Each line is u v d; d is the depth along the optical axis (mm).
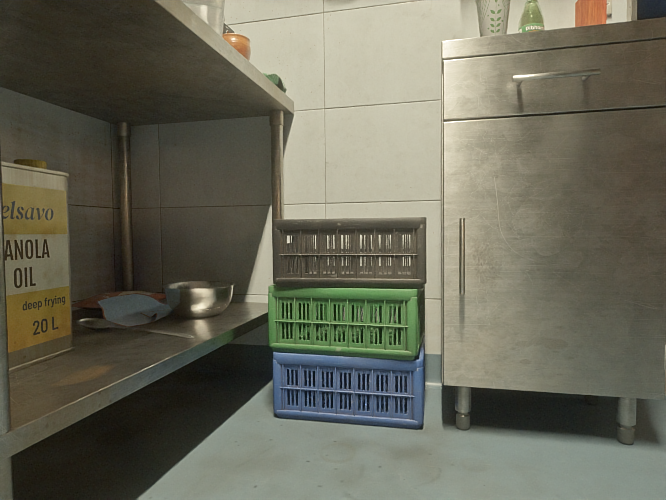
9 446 517
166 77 1104
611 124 930
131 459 953
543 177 964
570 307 962
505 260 989
